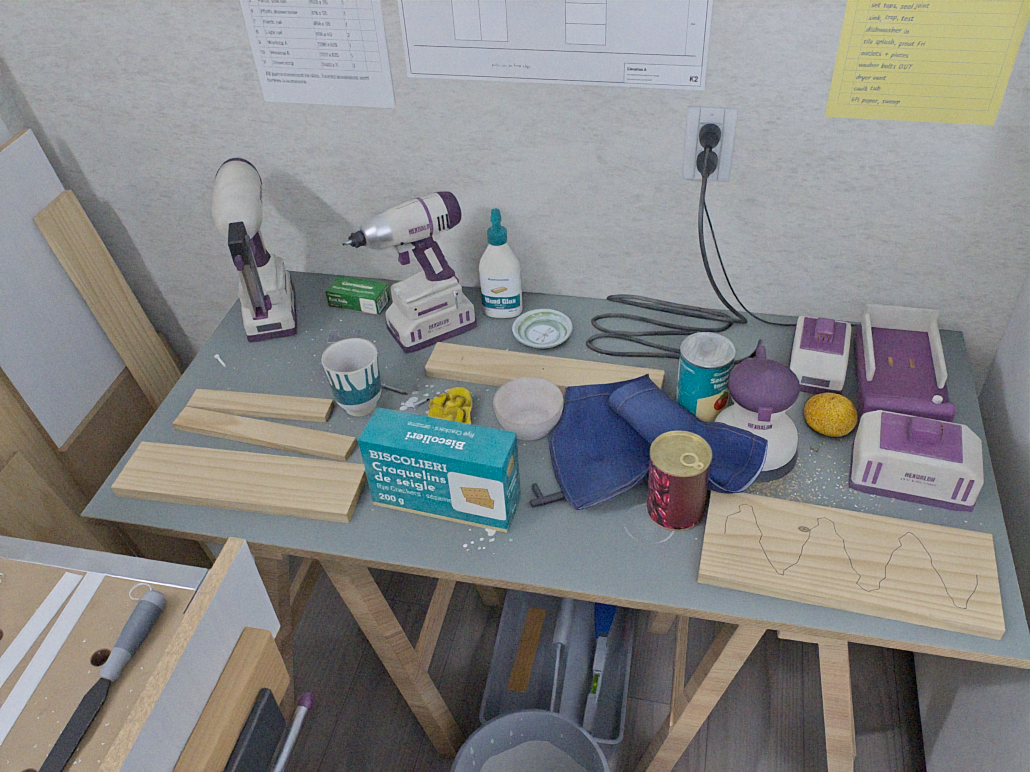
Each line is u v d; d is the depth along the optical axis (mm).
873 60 1178
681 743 1491
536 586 1109
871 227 1339
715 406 1274
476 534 1169
